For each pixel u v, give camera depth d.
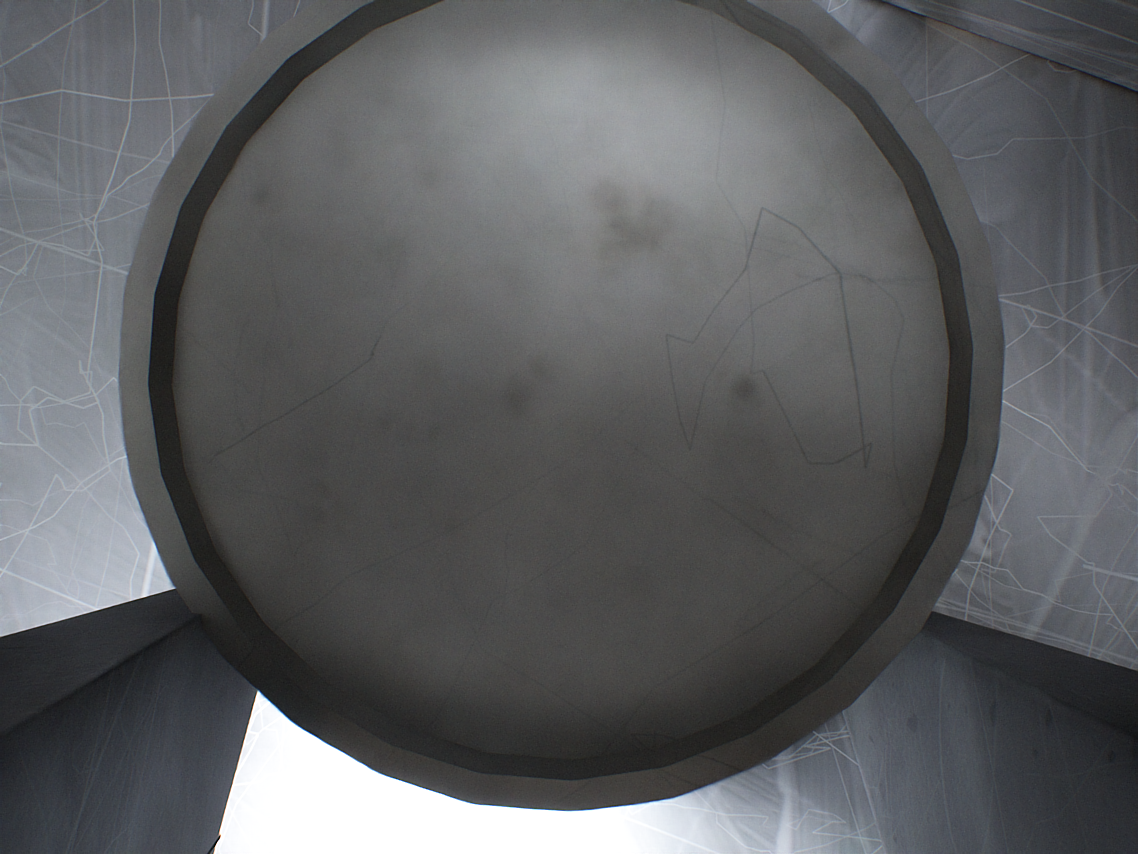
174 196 0.089
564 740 0.090
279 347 0.093
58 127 0.195
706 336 0.091
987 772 0.080
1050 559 0.188
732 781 0.190
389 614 0.091
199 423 0.092
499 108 0.092
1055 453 0.188
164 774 0.080
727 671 0.090
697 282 0.091
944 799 0.087
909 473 0.089
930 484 0.089
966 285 0.086
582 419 0.092
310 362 0.093
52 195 0.195
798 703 0.087
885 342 0.090
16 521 0.195
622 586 0.091
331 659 0.091
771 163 0.090
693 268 0.091
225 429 0.092
